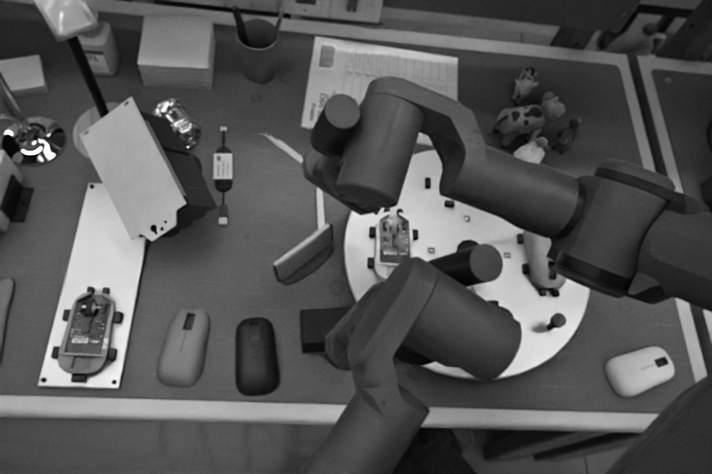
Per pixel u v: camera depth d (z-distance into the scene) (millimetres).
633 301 957
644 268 573
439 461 1471
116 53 1003
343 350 660
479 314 495
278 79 1059
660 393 893
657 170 1115
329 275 905
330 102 548
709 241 527
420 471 1449
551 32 2475
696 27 1129
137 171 804
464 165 574
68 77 999
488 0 1052
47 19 674
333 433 504
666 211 571
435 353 513
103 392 786
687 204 558
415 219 932
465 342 491
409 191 954
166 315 843
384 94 567
